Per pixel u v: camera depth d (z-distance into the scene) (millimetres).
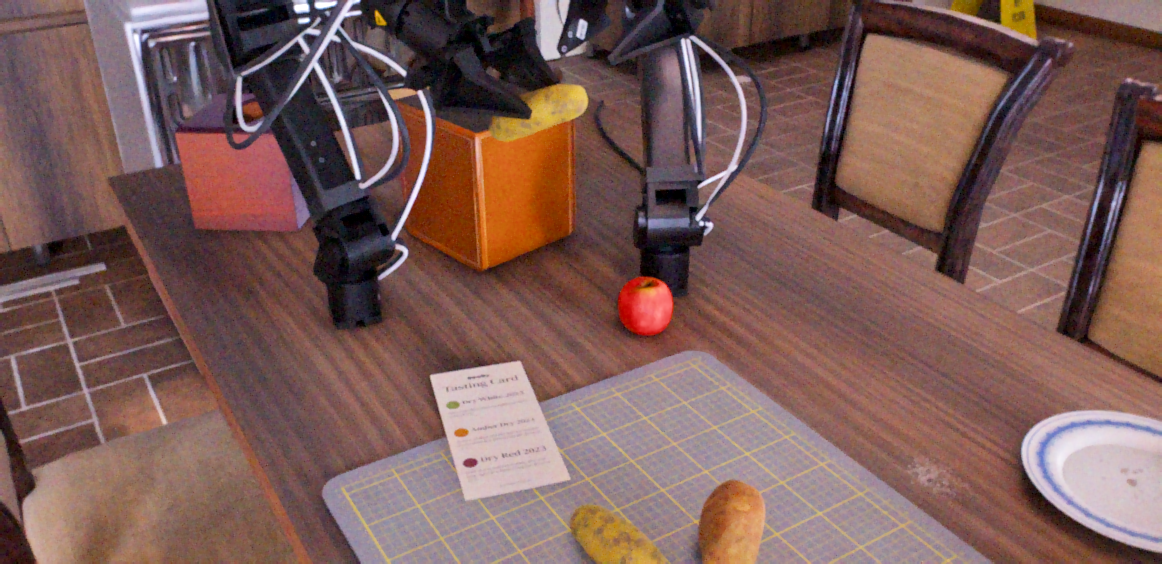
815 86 4396
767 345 1164
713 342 1171
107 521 1332
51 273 2959
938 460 980
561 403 1063
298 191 1434
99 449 1467
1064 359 1132
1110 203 1460
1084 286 1503
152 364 2529
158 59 2076
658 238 1204
